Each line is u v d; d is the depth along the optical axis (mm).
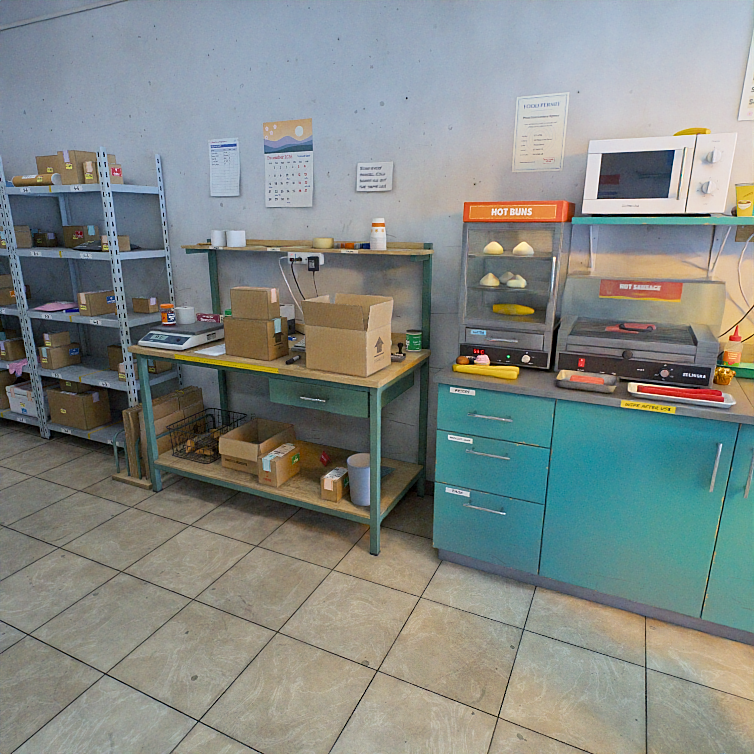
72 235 3442
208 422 3203
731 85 1941
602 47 2081
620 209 1892
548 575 2090
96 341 3805
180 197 3159
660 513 1849
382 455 2994
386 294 2739
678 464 1785
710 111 1986
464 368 2087
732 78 1935
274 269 2998
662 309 1859
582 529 1984
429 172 2490
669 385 1939
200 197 3096
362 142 2594
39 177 3107
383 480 2672
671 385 1939
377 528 2351
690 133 1912
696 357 1844
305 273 2917
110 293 3297
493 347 2164
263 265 3023
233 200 3002
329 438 3125
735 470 1716
